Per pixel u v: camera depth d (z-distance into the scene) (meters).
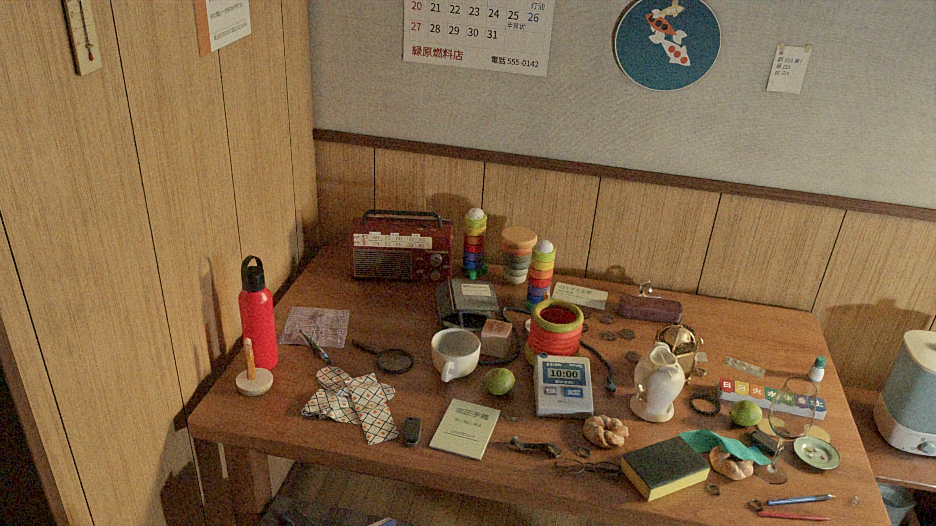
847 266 1.966
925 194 1.831
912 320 2.004
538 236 2.111
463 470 1.462
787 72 1.757
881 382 2.117
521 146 1.988
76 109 1.123
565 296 2.033
